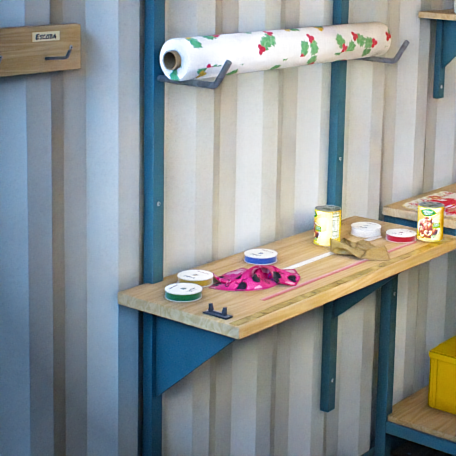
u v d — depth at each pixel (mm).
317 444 3641
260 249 3141
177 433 3101
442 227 3365
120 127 2752
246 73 3153
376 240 3347
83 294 2773
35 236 2579
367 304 3782
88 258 2768
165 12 2880
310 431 3599
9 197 2527
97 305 2799
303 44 3030
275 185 3287
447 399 3932
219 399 3259
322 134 3446
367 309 3786
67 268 2719
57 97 2605
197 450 3150
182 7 2903
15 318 2580
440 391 3944
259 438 3380
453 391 3914
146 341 2908
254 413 3348
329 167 3488
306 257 3150
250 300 2774
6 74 2431
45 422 2677
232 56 2797
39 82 2532
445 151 4116
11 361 2593
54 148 2604
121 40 2719
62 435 2763
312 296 2821
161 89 2808
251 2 3124
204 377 3134
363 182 3682
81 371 2800
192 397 3103
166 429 3084
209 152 3031
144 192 2847
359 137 3647
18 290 2572
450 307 4267
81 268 2756
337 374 3753
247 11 3123
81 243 2746
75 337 2769
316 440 3634
